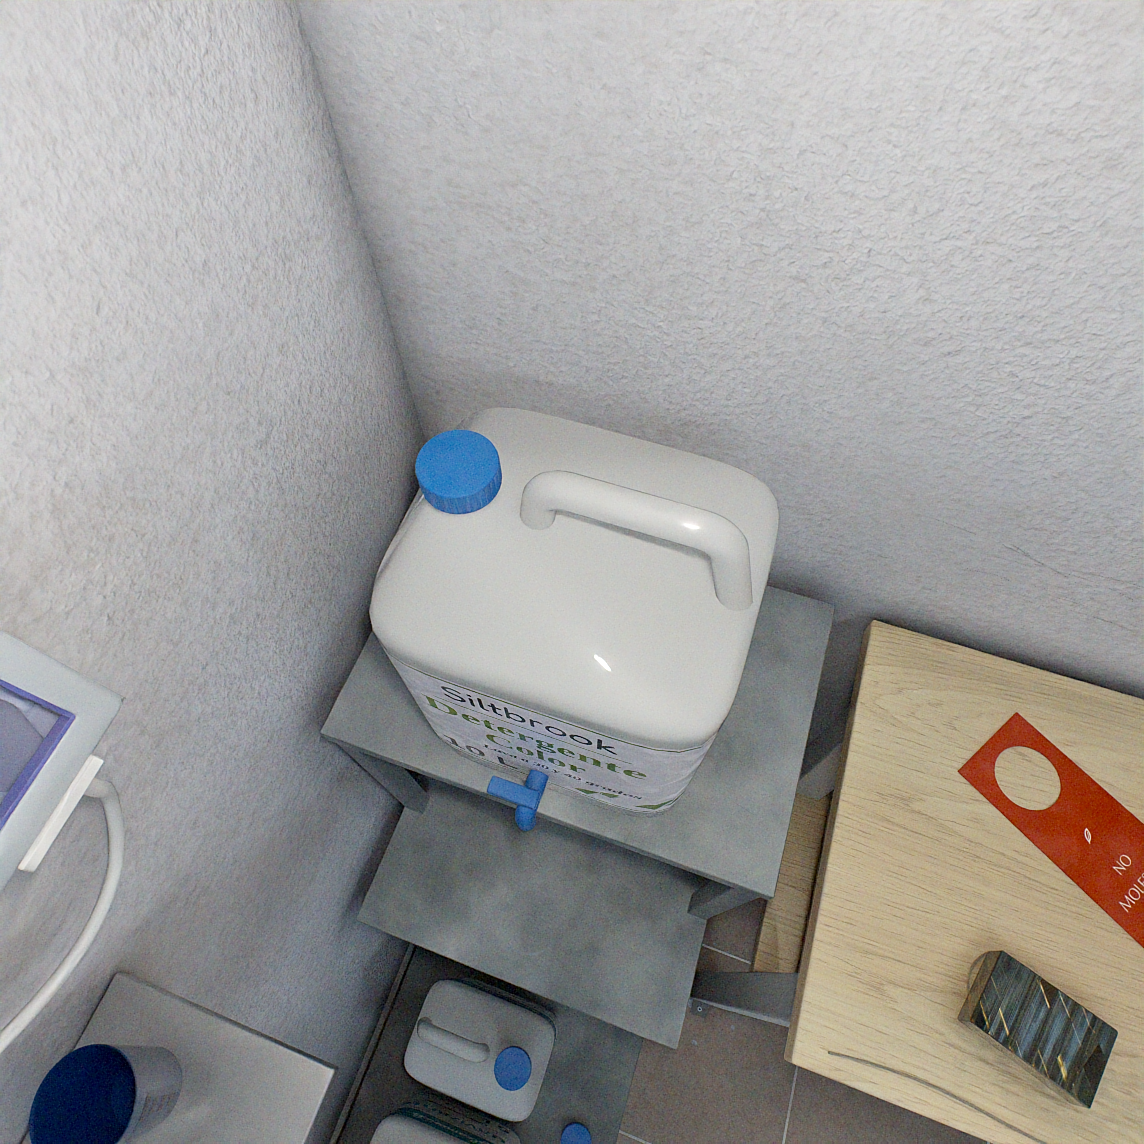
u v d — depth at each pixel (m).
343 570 0.670
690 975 0.897
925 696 0.699
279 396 0.506
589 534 0.450
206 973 0.646
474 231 0.510
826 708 0.990
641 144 0.418
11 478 0.335
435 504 0.433
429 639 0.439
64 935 0.458
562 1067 1.227
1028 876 0.627
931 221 0.400
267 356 0.481
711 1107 1.299
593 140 0.425
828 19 0.339
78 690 0.306
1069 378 0.452
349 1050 1.165
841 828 0.647
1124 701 0.695
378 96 0.448
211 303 0.421
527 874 0.952
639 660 0.426
